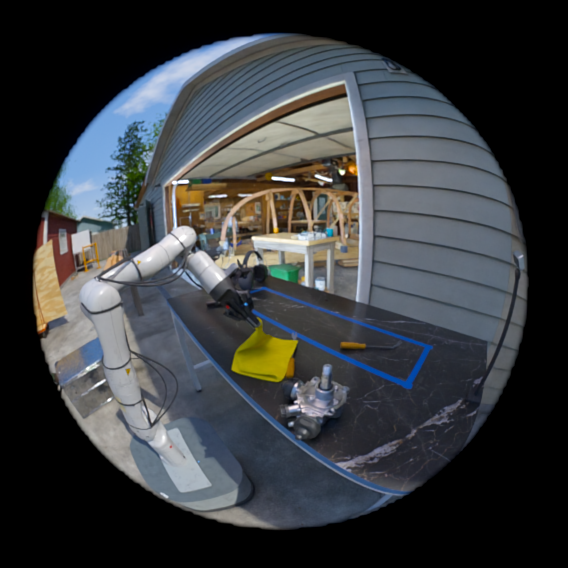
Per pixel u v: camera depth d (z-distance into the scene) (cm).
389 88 72.5
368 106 90.1
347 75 84.8
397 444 29.1
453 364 47.2
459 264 82.5
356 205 780.0
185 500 33.4
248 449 90.2
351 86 88.2
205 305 103.8
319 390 38.4
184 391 132.2
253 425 107.7
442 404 34.8
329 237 232.7
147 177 486.9
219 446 66.7
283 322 85.4
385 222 111.0
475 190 63.1
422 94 57.5
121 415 94.7
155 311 265.4
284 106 138.6
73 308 263.2
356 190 771.7
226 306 59.0
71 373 77.3
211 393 133.1
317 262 492.0
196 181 520.1
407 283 109.2
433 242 91.4
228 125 194.4
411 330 70.6
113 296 32.7
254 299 109.4
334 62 84.8
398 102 74.6
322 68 95.3
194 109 252.8
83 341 171.8
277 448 91.2
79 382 80.1
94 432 63.1
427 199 87.9
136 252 945.8
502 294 62.1
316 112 175.5
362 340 69.1
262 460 83.1
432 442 25.4
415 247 101.3
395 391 44.4
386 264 117.9
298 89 116.8
